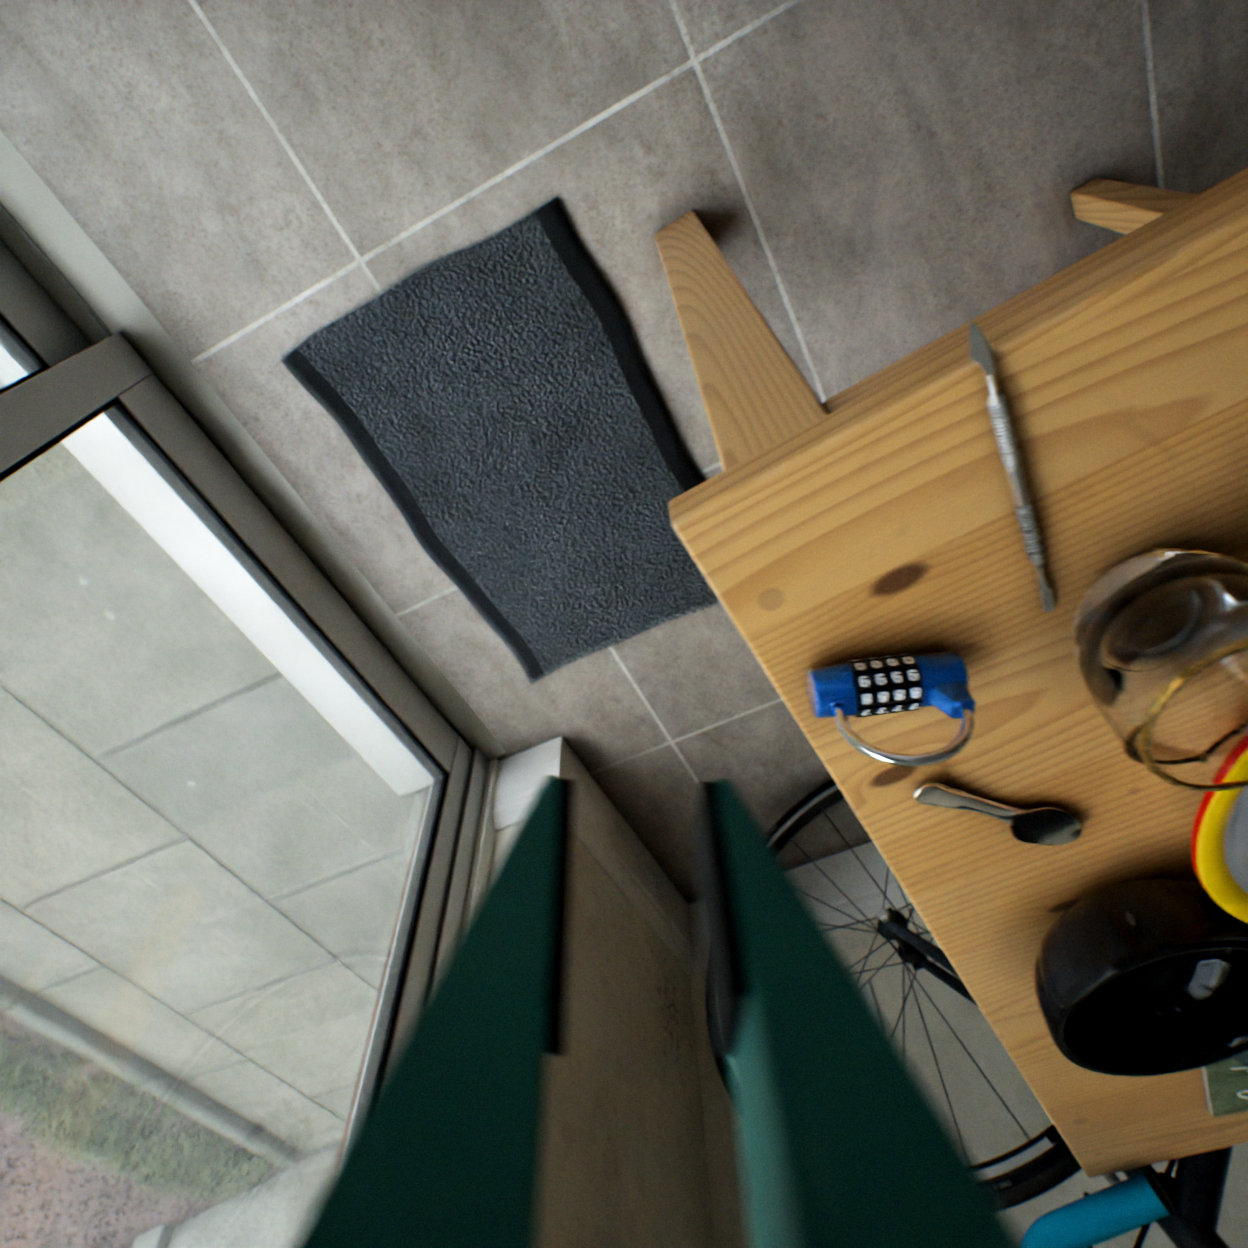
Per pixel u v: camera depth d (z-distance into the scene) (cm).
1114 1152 65.4
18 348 89.1
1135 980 48.9
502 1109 7.3
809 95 87.1
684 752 140.9
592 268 95.8
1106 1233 64.5
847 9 83.0
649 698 133.8
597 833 136.0
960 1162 7.2
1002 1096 115.7
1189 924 40.5
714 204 92.8
